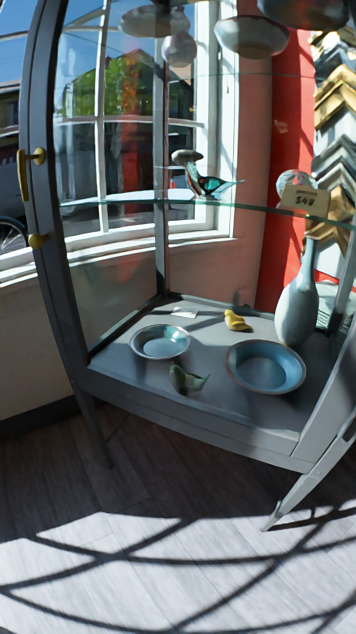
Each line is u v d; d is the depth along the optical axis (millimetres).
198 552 569
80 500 682
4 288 573
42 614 345
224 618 397
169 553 566
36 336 726
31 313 682
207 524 642
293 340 580
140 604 431
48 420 901
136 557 550
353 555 492
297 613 379
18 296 622
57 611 367
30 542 532
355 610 333
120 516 653
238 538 601
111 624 367
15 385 759
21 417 823
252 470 791
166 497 715
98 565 516
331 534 569
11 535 533
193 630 369
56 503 660
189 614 411
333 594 402
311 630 320
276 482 748
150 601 441
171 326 632
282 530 608
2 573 416
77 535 584
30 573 447
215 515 666
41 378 807
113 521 637
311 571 483
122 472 781
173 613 413
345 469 755
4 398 754
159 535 611
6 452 785
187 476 779
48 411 882
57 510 641
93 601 419
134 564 531
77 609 388
